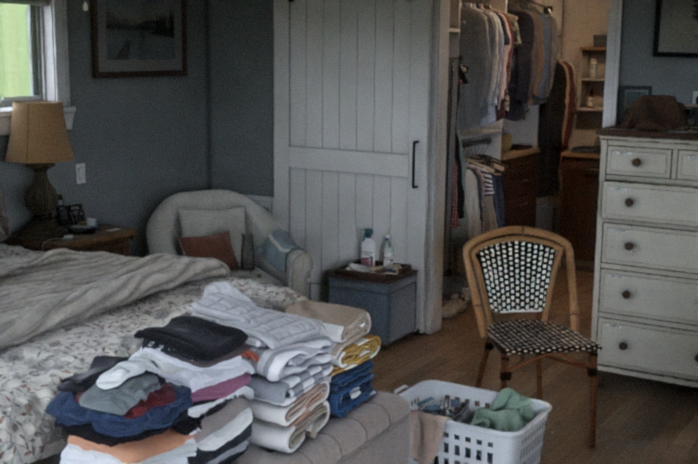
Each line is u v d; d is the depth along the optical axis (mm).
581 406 4953
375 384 5241
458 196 6564
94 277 4251
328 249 6402
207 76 6755
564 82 7796
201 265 4337
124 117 6140
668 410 4910
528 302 4757
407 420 3729
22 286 4119
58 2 5602
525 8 7528
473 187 6720
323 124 6288
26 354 3334
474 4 6811
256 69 6549
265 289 4219
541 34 7323
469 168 6800
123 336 3514
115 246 5578
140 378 2757
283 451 3158
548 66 7500
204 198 6066
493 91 6815
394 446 3652
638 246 4981
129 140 6196
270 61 6484
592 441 4444
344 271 5877
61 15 5629
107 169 6063
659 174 4882
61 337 3530
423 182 5978
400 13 5909
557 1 8099
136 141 6248
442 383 4371
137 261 4463
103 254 4720
